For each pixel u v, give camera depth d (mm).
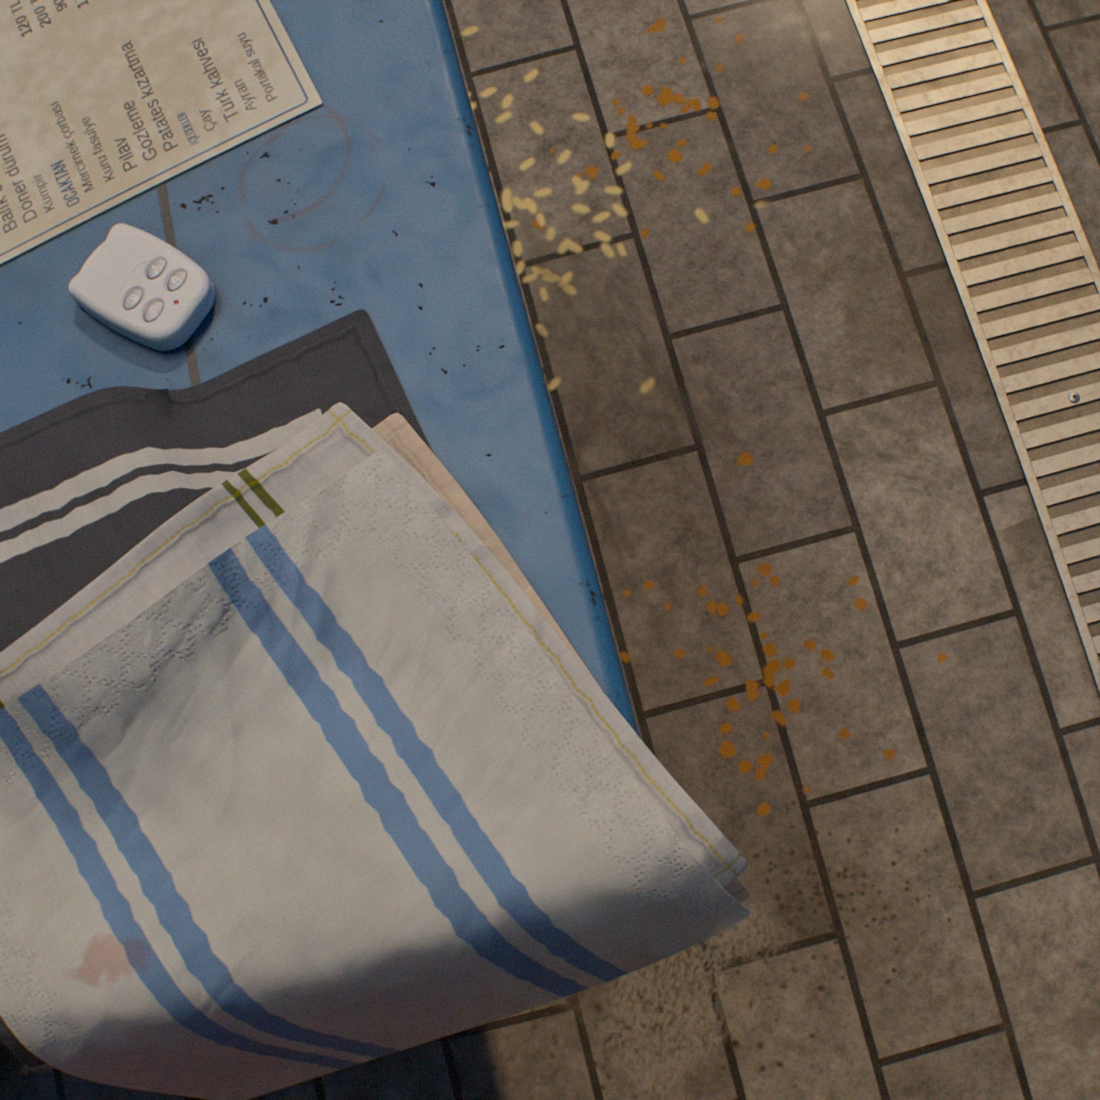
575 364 1618
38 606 753
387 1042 797
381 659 764
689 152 1675
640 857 726
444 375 807
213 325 828
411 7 874
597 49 1723
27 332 839
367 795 745
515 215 1673
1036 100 1656
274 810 747
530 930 732
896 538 1534
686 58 1709
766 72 1695
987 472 1544
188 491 772
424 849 734
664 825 727
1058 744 1462
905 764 1471
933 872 1441
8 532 766
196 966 729
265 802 749
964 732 1474
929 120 1656
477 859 730
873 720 1486
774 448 1572
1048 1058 1382
